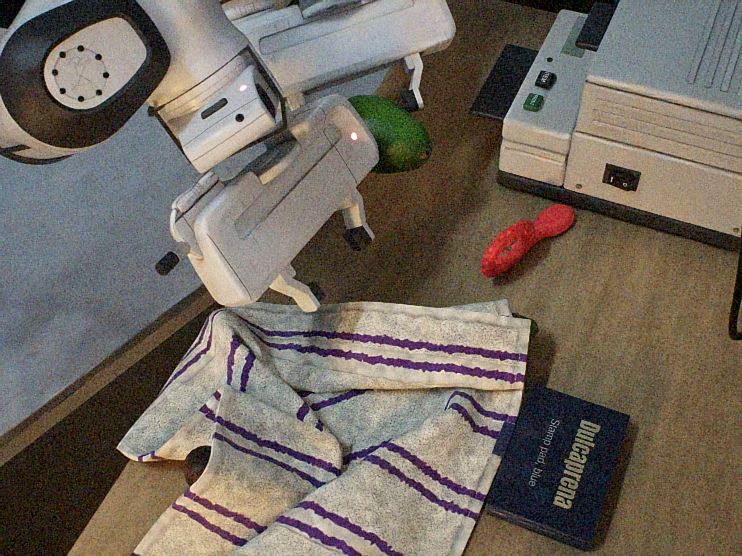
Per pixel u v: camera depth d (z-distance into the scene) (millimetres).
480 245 900
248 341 785
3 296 1122
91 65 620
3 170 1259
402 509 713
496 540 712
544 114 884
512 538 713
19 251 1167
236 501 689
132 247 1167
